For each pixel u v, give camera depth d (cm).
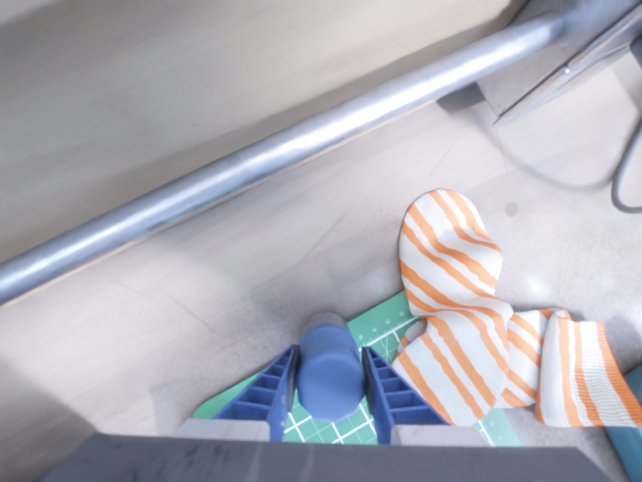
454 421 19.0
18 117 7.4
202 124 11.4
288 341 19.8
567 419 18.0
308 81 12.1
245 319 19.9
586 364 19.0
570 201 21.6
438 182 21.4
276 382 10.6
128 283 19.9
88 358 19.3
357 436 19.0
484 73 13.3
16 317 19.4
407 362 19.1
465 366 19.2
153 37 7.2
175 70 8.5
